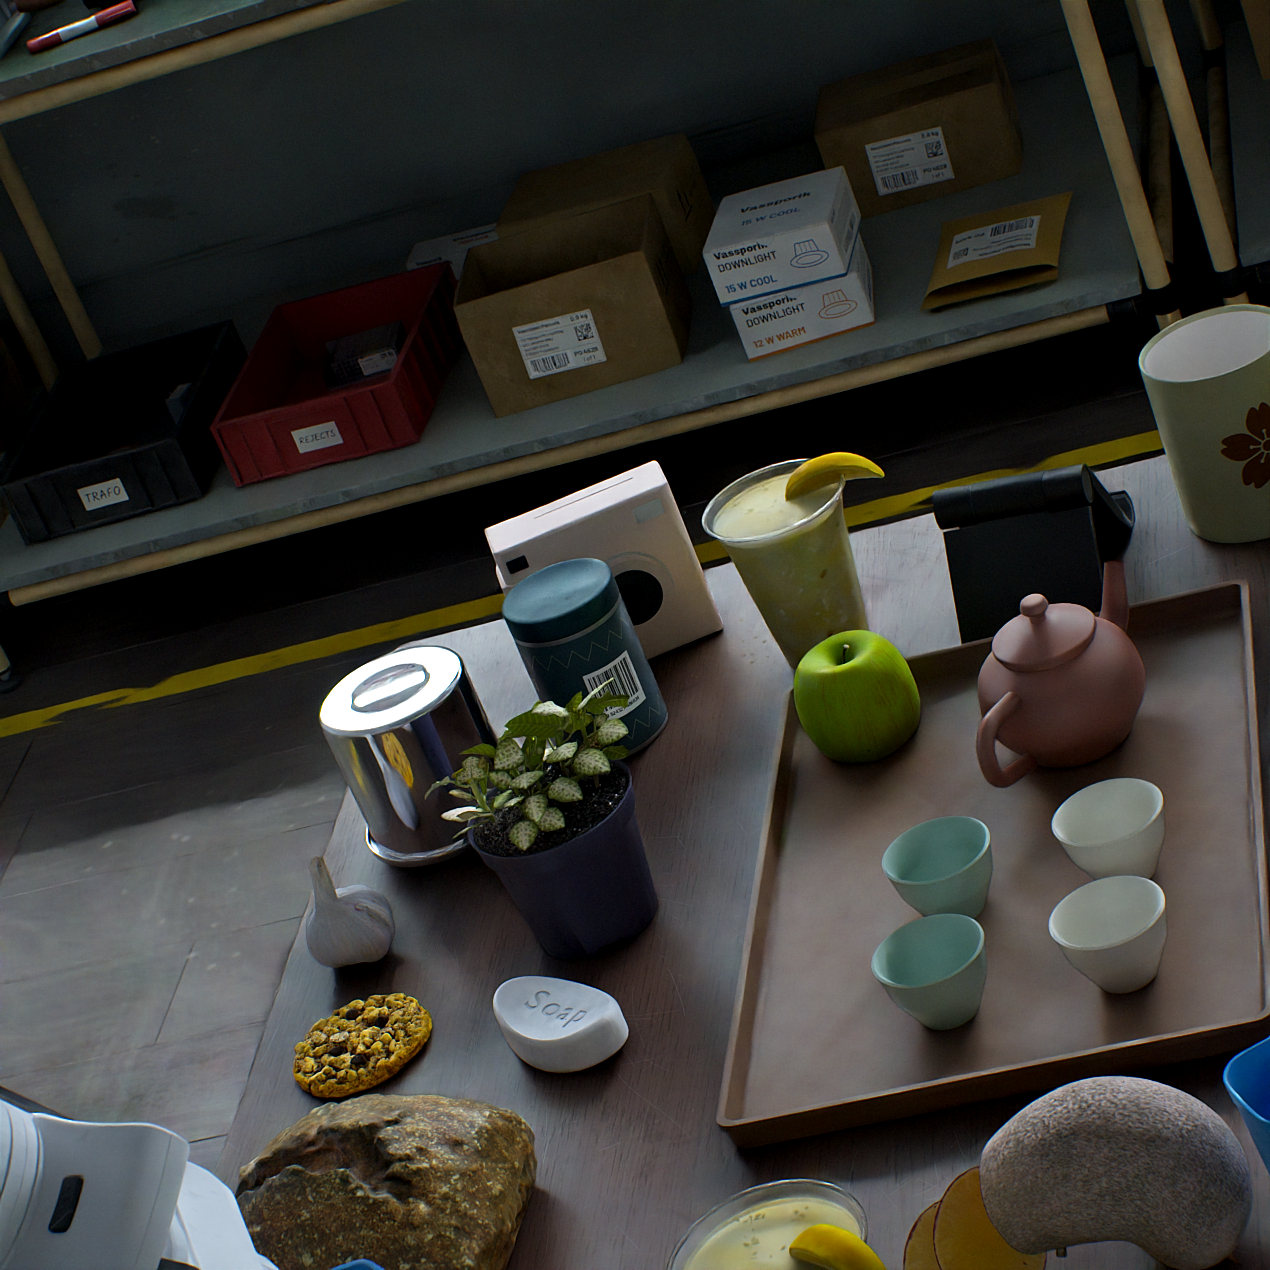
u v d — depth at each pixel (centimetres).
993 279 408.4
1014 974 187.4
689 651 232.1
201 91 478.5
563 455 416.0
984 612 219.0
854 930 196.3
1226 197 410.8
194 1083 348.6
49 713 434.2
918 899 191.4
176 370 462.2
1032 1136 162.1
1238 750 198.4
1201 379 213.2
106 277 495.8
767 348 411.2
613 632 219.5
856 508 405.8
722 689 226.1
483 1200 179.1
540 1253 181.5
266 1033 209.4
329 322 455.8
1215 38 449.6
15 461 441.0
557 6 465.7
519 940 208.5
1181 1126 160.2
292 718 410.1
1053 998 184.3
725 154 474.3
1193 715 203.2
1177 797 196.5
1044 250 404.9
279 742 405.9
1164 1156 159.4
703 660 230.4
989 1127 177.5
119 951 376.8
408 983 208.7
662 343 417.1
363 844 225.1
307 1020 209.0
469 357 443.7
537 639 218.6
